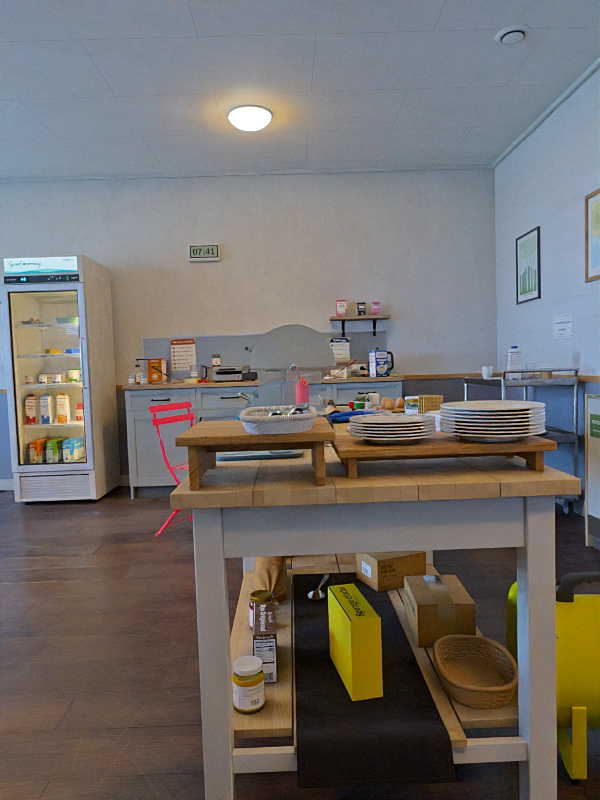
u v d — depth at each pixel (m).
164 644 2.079
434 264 4.913
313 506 1.132
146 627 2.222
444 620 1.518
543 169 3.959
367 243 4.893
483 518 1.139
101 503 4.334
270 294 4.904
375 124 3.963
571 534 3.201
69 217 4.840
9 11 2.596
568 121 3.592
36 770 1.442
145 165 4.609
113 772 1.425
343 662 1.352
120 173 4.776
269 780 1.380
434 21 2.782
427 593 1.589
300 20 2.738
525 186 4.263
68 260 4.172
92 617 2.328
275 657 1.374
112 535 3.480
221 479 1.199
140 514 3.964
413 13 2.712
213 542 1.120
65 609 2.415
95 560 3.030
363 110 3.737
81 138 4.034
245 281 4.895
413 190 4.874
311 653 1.511
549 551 1.133
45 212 4.834
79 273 4.182
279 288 4.903
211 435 1.090
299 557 2.270
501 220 4.759
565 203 3.666
